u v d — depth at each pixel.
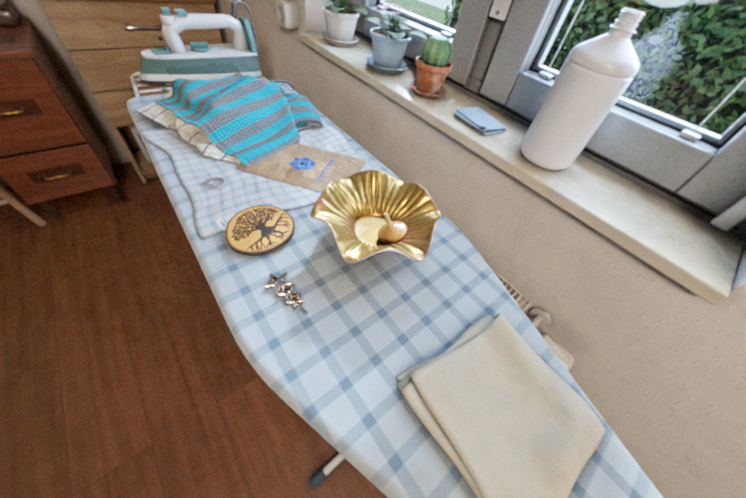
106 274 1.267
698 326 0.407
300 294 0.373
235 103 0.591
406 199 0.472
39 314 1.117
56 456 0.856
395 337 0.353
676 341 0.435
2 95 1.043
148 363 1.055
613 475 0.287
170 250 1.397
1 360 0.998
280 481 0.888
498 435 0.288
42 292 1.175
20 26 1.150
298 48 0.963
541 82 0.562
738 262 0.404
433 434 0.282
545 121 0.466
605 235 0.433
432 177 0.705
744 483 0.436
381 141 0.806
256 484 0.876
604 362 0.538
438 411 0.294
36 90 1.086
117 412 0.946
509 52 0.586
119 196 1.525
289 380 0.304
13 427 0.886
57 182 1.292
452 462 0.276
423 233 0.406
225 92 0.595
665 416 0.489
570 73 0.417
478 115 0.602
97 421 0.924
